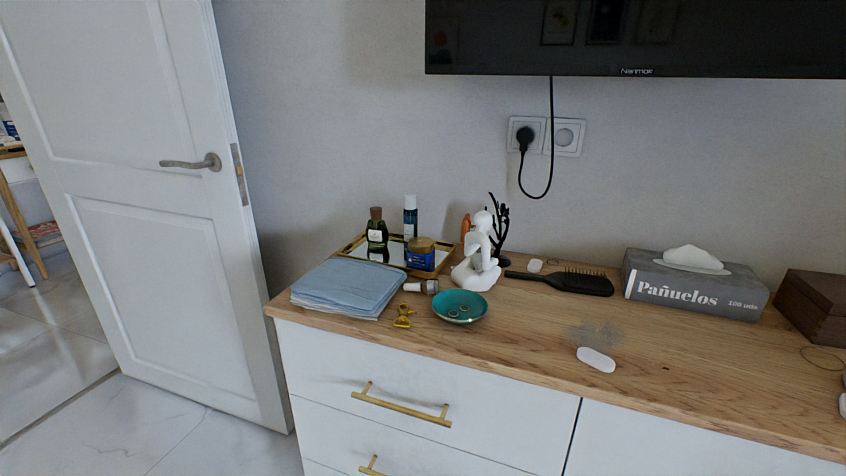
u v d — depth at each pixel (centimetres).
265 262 133.8
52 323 198.0
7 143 219.8
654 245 86.6
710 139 75.2
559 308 74.2
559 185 88.7
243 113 111.7
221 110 90.4
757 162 74.0
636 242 87.7
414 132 95.8
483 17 63.0
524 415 63.5
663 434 55.7
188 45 85.9
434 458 76.2
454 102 89.5
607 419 58.1
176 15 83.9
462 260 92.8
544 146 85.6
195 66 87.5
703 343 64.9
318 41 95.1
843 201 71.8
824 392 55.1
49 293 224.5
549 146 85.1
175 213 111.4
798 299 69.2
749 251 80.5
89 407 149.1
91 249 135.3
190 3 81.5
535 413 62.5
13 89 113.7
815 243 75.9
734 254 81.7
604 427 58.9
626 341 65.2
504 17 62.0
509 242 98.7
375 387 73.9
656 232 85.4
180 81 90.7
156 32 87.9
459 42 65.8
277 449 133.3
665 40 56.0
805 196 73.5
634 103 77.2
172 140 99.5
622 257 90.2
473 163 93.7
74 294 223.7
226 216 103.6
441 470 77.0
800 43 51.2
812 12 49.7
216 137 93.7
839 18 49.1
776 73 53.3
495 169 92.4
